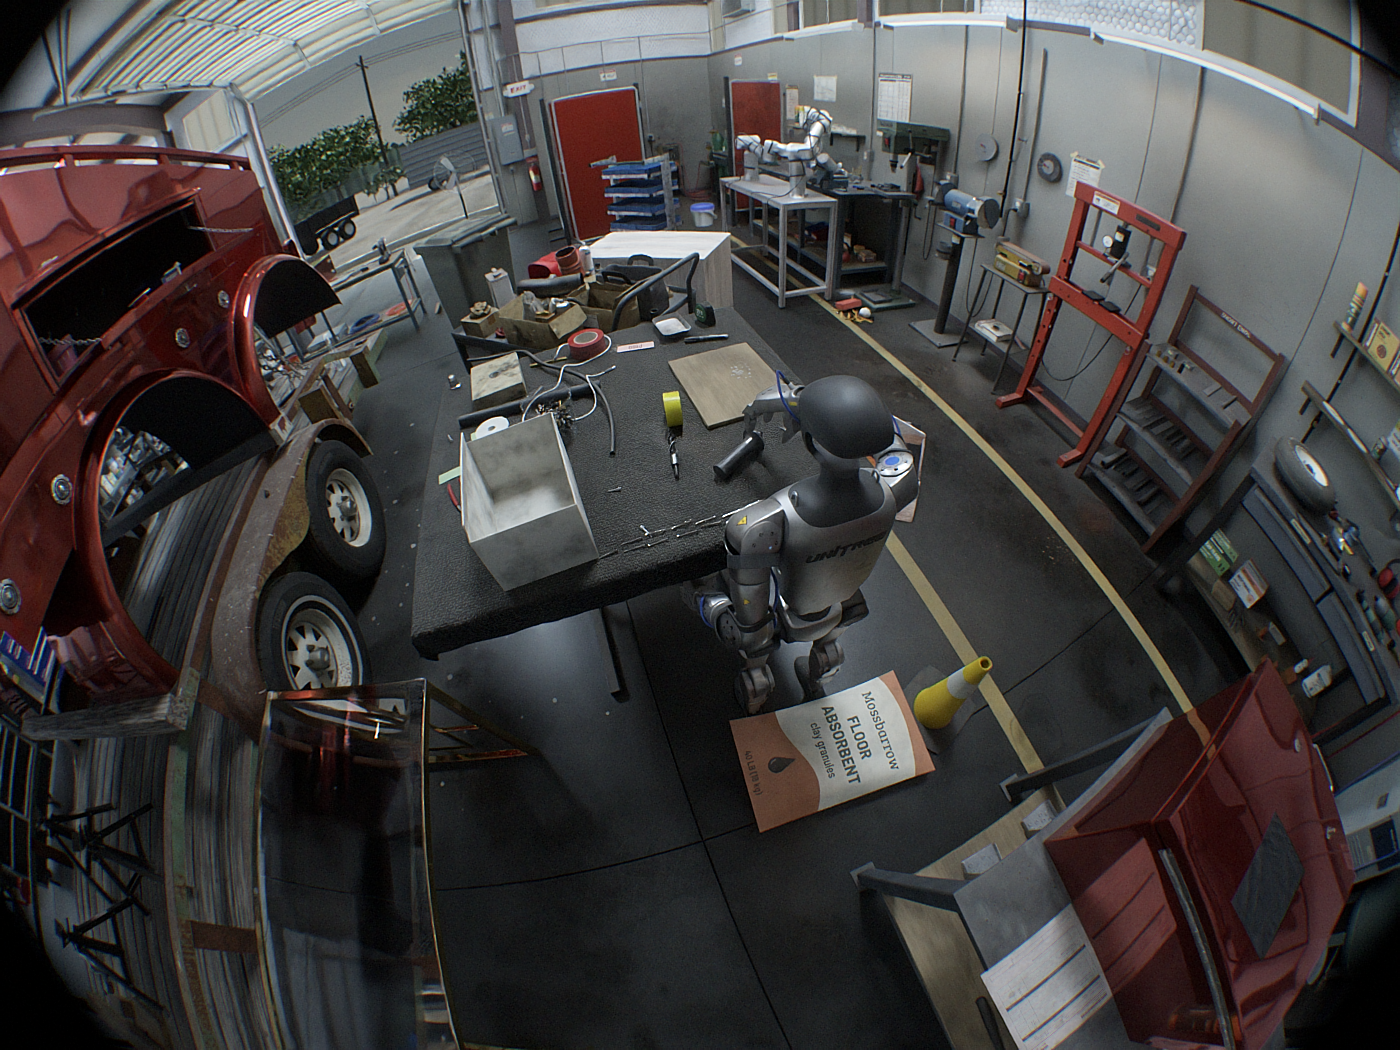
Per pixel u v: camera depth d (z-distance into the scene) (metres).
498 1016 0.752
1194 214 1.149
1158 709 1.230
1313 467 0.776
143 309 0.518
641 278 2.155
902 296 3.584
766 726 1.410
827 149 3.946
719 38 4.869
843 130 3.384
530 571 0.857
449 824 1.242
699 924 1.040
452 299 3.201
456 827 1.237
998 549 1.896
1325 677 0.669
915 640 1.658
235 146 3.244
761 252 4.531
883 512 0.697
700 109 5.996
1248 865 0.173
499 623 0.849
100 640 0.445
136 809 0.557
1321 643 0.793
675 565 0.911
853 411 0.554
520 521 0.985
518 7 3.906
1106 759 0.772
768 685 1.238
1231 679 1.176
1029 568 1.808
